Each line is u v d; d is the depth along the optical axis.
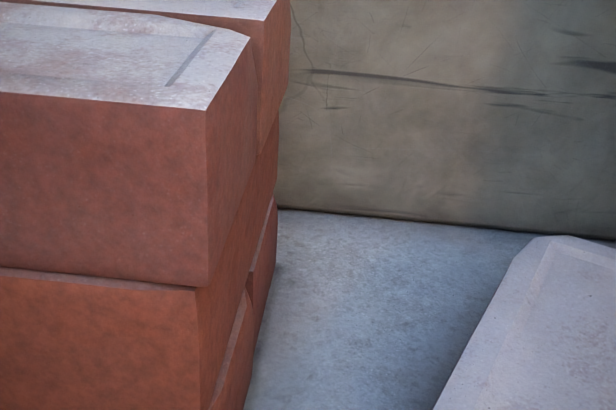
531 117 0.542
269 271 0.485
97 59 0.269
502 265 0.551
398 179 0.580
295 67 0.540
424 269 0.539
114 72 0.257
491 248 0.572
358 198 0.592
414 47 0.524
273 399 0.408
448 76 0.532
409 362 0.444
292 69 0.541
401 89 0.541
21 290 0.260
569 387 0.332
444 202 0.586
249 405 0.403
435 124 0.552
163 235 0.246
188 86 0.237
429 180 0.577
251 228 0.379
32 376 0.282
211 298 0.279
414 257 0.554
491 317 0.371
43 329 0.268
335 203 0.597
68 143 0.231
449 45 0.520
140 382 0.278
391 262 0.545
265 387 0.417
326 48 0.531
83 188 0.239
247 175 0.327
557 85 0.527
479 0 0.502
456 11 0.508
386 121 0.555
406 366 0.440
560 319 0.379
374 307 0.493
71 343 0.270
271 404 0.405
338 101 0.551
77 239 0.250
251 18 0.326
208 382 0.291
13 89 0.226
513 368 0.342
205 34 0.305
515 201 0.579
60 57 0.269
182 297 0.259
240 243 0.345
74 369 0.277
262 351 0.445
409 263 0.545
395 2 0.509
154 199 0.239
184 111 0.222
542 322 0.376
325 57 0.534
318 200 0.597
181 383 0.275
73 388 0.283
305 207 0.603
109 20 0.309
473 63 0.525
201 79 0.244
